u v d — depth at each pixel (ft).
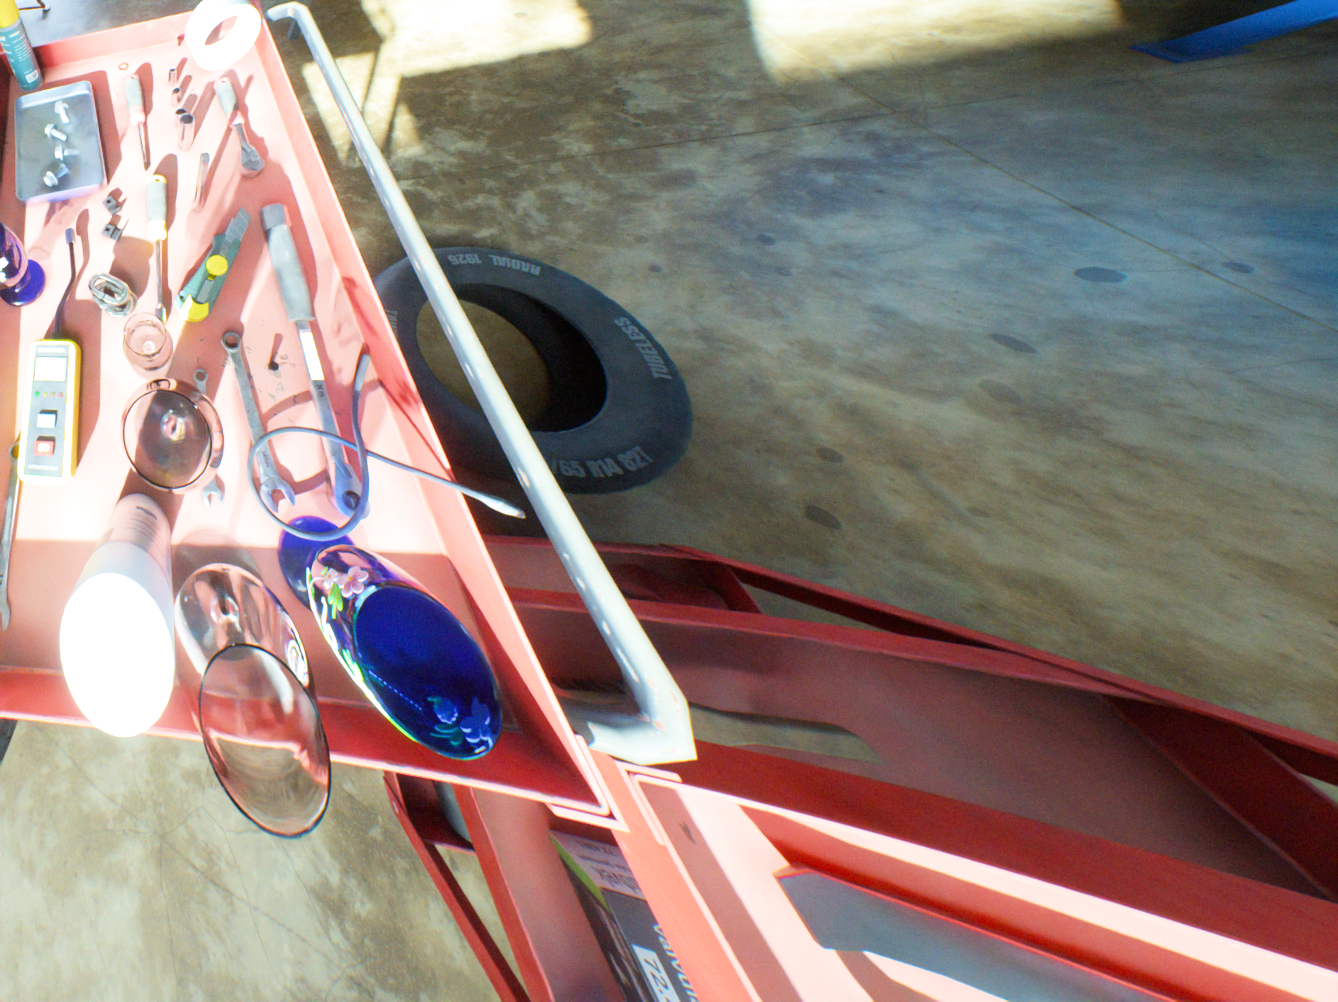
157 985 2.382
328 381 1.342
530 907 1.548
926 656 1.556
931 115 3.564
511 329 3.416
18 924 2.570
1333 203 3.001
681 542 2.706
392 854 2.396
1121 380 2.765
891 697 1.622
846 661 1.664
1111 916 0.973
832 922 0.969
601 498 2.857
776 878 0.981
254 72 2.060
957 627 1.747
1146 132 3.292
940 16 3.912
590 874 1.478
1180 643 2.368
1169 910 0.897
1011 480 2.640
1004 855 0.934
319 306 1.459
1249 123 3.233
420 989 2.230
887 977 0.966
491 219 3.864
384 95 4.783
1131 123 3.329
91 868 2.594
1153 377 2.757
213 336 1.490
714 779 0.999
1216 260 2.948
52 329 1.643
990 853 0.933
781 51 4.043
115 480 1.341
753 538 2.668
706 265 3.359
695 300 3.266
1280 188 3.063
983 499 2.621
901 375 2.895
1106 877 0.931
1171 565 2.465
